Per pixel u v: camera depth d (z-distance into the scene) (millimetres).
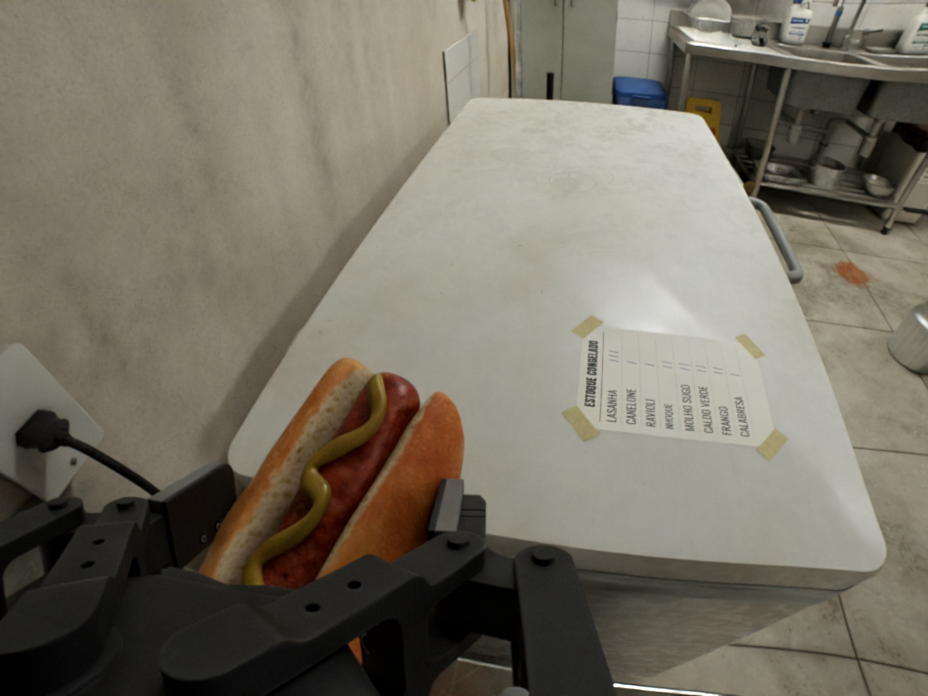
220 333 554
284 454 140
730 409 443
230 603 71
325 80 696
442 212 758
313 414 149
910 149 2080
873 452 1263
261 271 624
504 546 381
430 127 1246
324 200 765
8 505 293
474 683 291
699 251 648
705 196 772
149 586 71
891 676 841
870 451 1268
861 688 831
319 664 59
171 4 377
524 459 423
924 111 1775
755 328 526
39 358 313
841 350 1604
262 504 131
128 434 416
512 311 571
